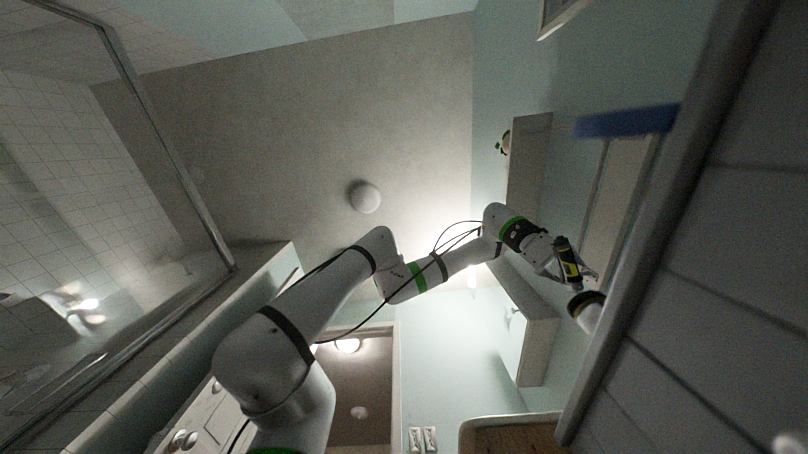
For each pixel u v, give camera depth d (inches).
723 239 6.60
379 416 135.34
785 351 5.64
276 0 39.90
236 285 55.34
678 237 7.73
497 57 44.19
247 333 13.26
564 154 29.51
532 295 39.49
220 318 47.64
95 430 27.30
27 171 48.26
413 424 49.33
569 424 14.37
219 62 57.59
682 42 16.22
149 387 33.55
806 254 5.18
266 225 78.46
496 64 44.95
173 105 62.05
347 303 92.60
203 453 32.06
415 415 50.94
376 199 71.22
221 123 64.04
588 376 12.18
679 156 7.07
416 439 46.55
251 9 41.19
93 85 59.95
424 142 65.86
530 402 47.53
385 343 105.41
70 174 54.94
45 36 38.95
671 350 8.34
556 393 37.60
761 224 5.83
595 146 24.70
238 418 39.56
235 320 51.56
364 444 152.35
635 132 7.64
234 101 61.54
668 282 8.20
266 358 12.90
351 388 122.32
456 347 66.16
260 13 42.69
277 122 63.82
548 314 35.05
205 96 61.04
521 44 35.85
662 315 8.53
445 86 59.58
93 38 41.75
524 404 49.96
